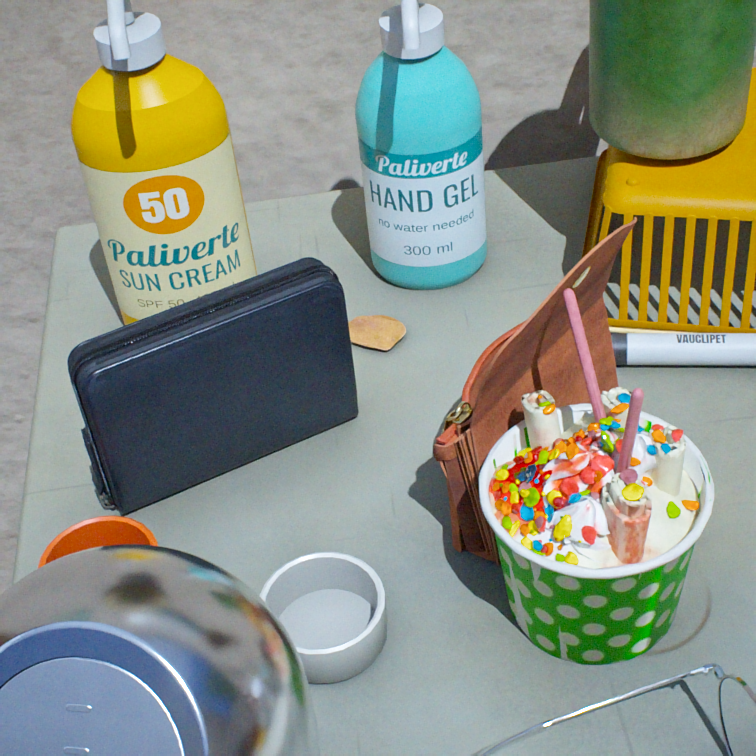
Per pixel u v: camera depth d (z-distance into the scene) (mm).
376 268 797
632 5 657
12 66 839
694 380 716
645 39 665
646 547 548
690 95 681
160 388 634
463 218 759
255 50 848
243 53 849
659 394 711
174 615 407
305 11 834
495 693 587
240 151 896
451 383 731
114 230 720
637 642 584
